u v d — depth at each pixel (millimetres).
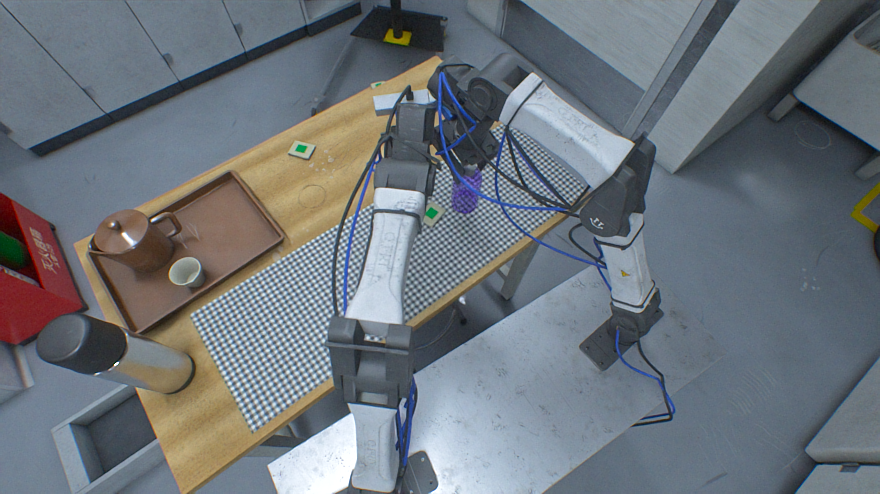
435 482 741
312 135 1026
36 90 1702
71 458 1223
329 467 760
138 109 2036
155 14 1765
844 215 1805
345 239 895
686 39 1513
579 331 876
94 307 1597
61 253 1699
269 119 2031
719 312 1604
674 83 1649
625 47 1733
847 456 1220
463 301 1618
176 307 799
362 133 1030
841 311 1609
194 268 844
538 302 905
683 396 1465
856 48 1656
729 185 1872
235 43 2061
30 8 1514
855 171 1903
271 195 946
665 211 1808
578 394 820
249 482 1338
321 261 871
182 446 714
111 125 2007
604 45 1808
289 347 790
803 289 1649
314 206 933
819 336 1565
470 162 748
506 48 2272
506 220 919
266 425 730
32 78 1665
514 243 894
